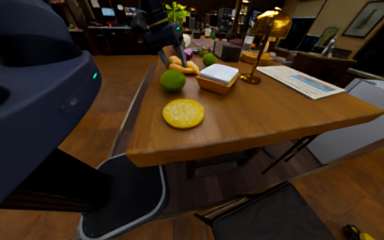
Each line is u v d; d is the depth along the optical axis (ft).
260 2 11.949
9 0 0.582
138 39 11.476
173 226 2.187
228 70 1.077
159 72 1.233
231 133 0.617
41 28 0.699
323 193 2.816
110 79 7.272
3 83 0.491
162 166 2.654
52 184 1.080
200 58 1.844
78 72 0.699
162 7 0.796
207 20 12.174
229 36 12.979
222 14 11.513
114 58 11.190
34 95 0.436
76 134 3.712
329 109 0.907
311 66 6.145
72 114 0.597
